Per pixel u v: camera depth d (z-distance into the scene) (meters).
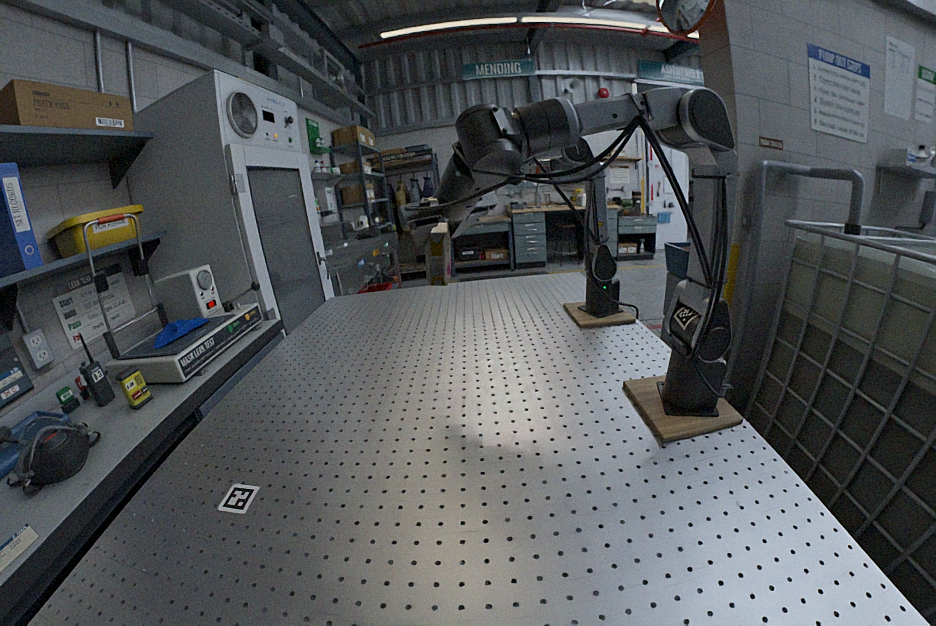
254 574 0.275
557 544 0.297
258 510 0.362
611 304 0.799
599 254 0.729
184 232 1.044
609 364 0.606
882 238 0.593
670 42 3.869
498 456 0.433
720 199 0.294
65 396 0.582
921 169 0.646
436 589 0.267
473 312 0.947
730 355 1.245
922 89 0.607
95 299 0.838
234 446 0.486
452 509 0.359
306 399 0.613
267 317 1.183
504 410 0.525
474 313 0.939
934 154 0.718
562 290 1.042
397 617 0.241
